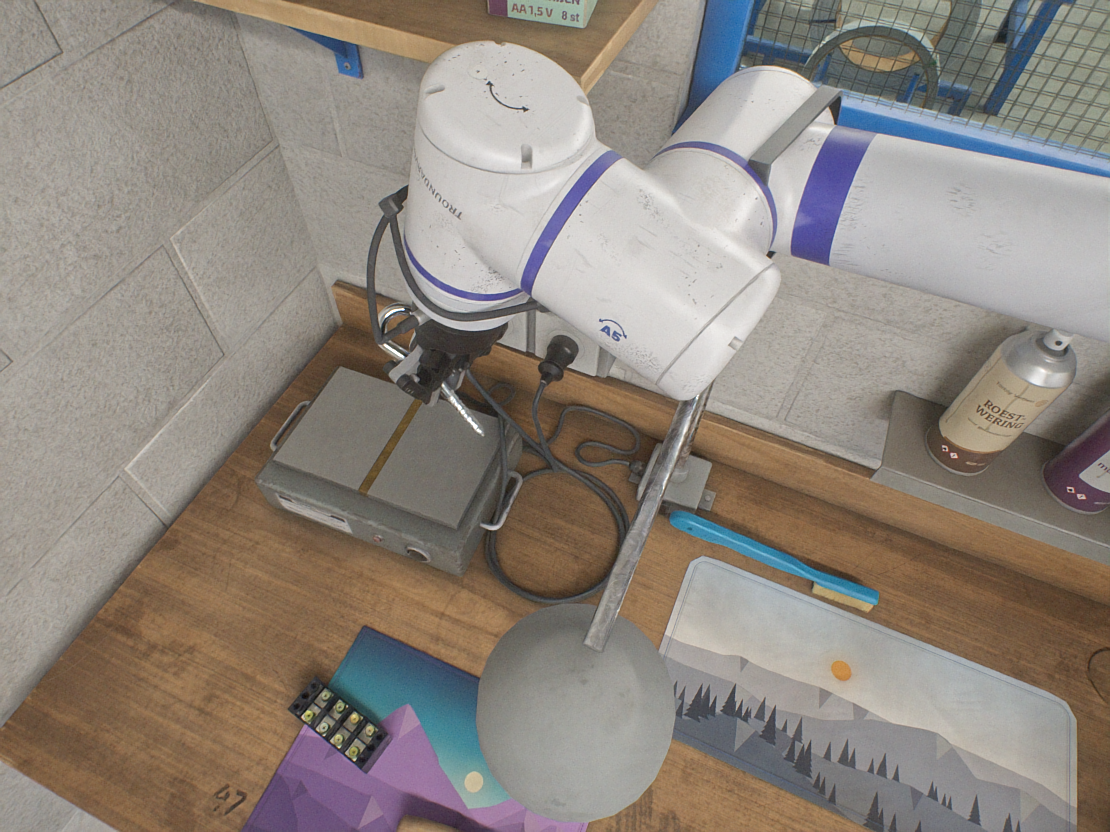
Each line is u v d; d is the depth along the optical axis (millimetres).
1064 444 743
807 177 433
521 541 903
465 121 366
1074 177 388
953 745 773
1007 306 413
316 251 1035
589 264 386
